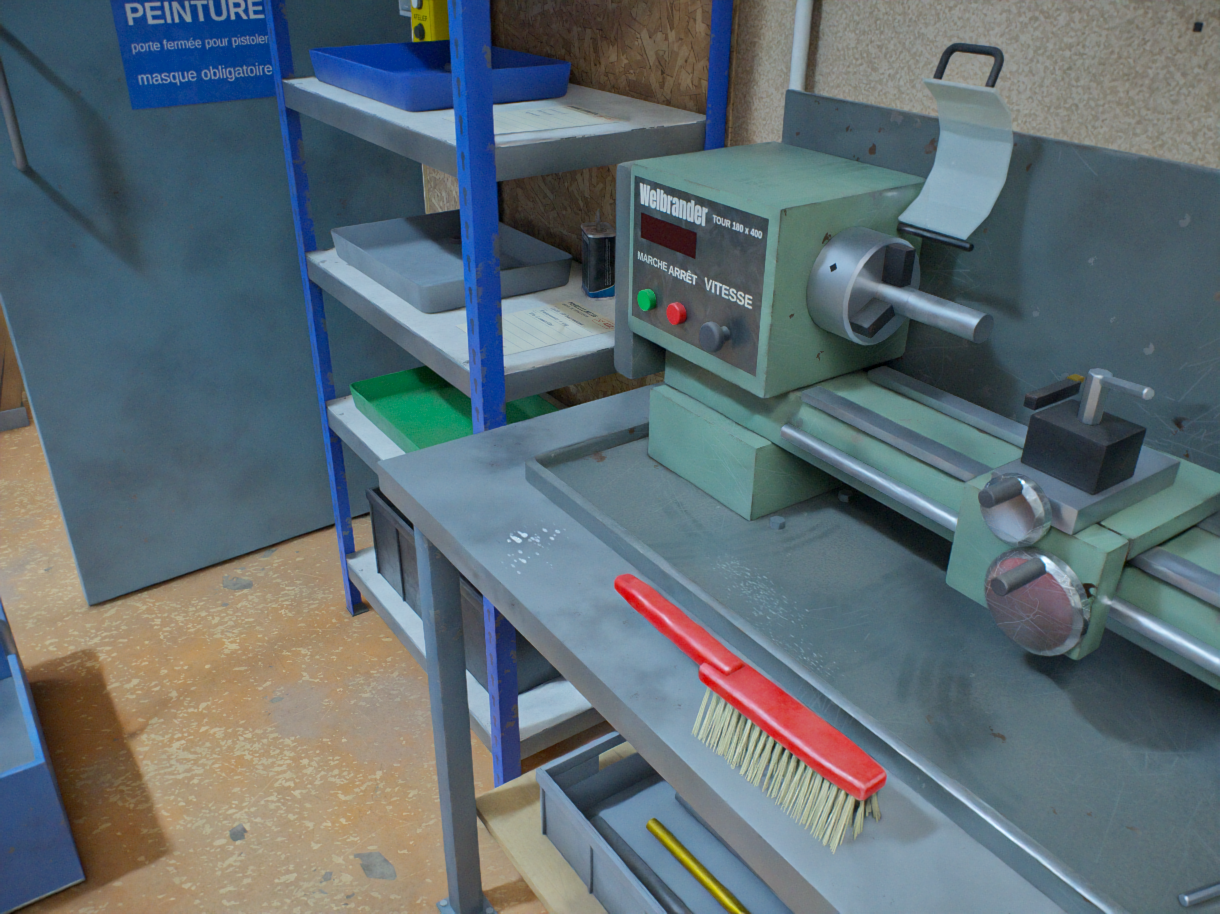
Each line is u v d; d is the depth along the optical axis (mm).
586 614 950
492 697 1648
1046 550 731
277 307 2235
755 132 1398
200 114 1989
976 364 1023
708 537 1045
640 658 894
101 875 1629
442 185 2237
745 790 761
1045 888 676
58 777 1811
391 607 2024
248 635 2168
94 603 2238
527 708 1771
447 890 1608
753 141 1406
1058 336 940
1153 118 959
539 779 1399
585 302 1644
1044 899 678
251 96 2034
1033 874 681
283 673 2061
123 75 1883
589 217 1791
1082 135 1020
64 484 2101
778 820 736
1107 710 822
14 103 1797
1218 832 714
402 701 1990
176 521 2282
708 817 779
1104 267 886
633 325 1116
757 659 879
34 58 1789
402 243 1908
